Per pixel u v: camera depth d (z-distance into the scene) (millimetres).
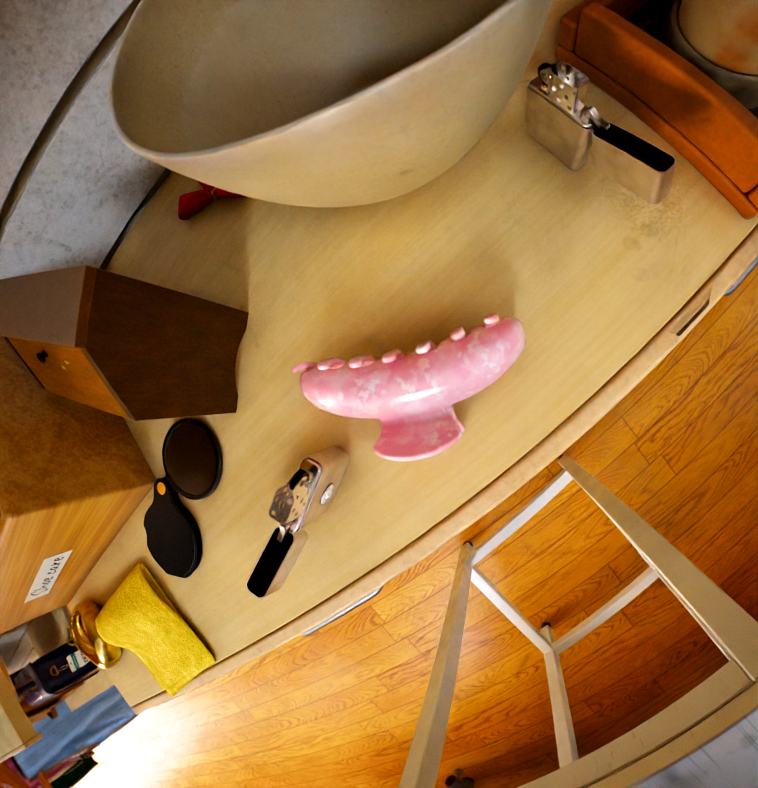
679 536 773
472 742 945
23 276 135
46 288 125
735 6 71
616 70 130
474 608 951
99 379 138
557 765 850
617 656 814
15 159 152
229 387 213
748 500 706
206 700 1310
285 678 1161
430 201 184
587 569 854
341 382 157
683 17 95
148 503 255
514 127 168
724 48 88
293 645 1143
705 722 133
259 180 101
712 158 122
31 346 147
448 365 143
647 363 152
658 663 772
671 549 290
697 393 760
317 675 1117
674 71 104
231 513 228
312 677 1124
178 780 1467
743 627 161
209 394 197
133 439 256
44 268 225
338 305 201
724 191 130
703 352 752
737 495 718
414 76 67
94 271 118
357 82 187
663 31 112
